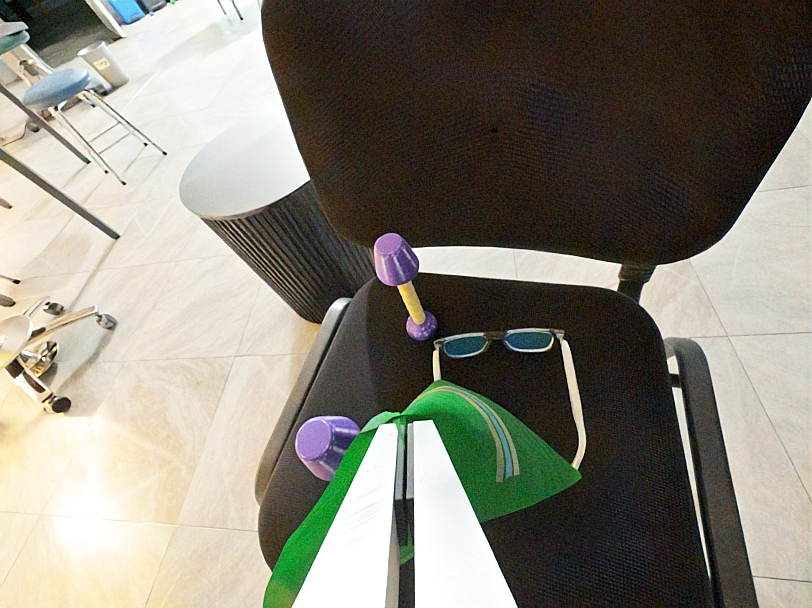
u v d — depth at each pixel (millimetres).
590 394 365
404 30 318
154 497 908
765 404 719
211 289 1300
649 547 292
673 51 267
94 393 1150
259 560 773
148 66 3096
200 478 907
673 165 320
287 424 464
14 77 3996
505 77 326
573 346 396
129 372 1166
